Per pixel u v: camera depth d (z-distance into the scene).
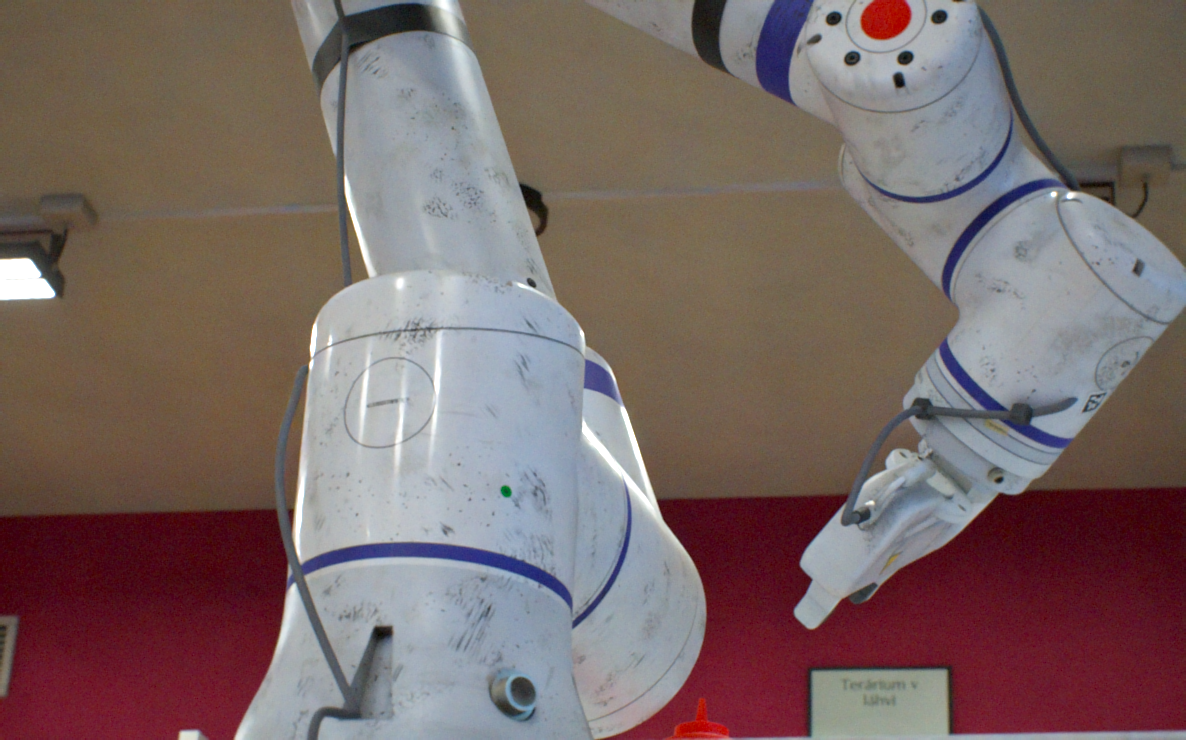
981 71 1.440
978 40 1.425
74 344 5.319
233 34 4.229
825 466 5.708
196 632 5.967
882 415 5.452
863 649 5.670
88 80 4.380
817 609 1.579
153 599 6.024
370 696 1.281
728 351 5.208
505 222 1.669
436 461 1.329
